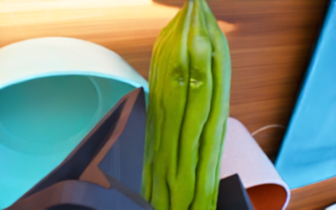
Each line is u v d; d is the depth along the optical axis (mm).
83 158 130
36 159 276
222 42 133
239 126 317
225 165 278
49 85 246
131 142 116
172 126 138
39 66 170
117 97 266
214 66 134
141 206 78
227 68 137
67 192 68
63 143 280
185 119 137
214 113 140
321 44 311
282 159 402
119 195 74
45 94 249
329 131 402
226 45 136
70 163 126
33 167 275
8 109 246
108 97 266
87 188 69
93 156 133
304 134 388
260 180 267
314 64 323
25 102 248
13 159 266
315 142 406
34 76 164
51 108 258
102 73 175
